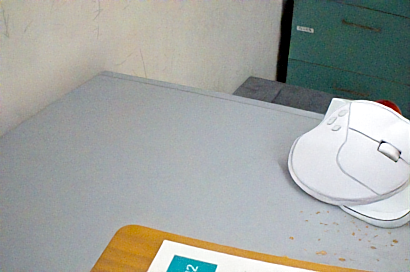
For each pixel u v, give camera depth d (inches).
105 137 14.99
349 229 11.10
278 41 60.77
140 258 9.86
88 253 10.02
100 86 18.90
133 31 22.48
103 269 9.44
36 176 12.69
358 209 11.61
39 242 10.18
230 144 14.90
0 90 14.25
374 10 51.26
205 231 10.99
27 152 13.87
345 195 11.65
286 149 14.74
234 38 40.05
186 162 13.81
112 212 11.47
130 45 22.55
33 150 14.00
